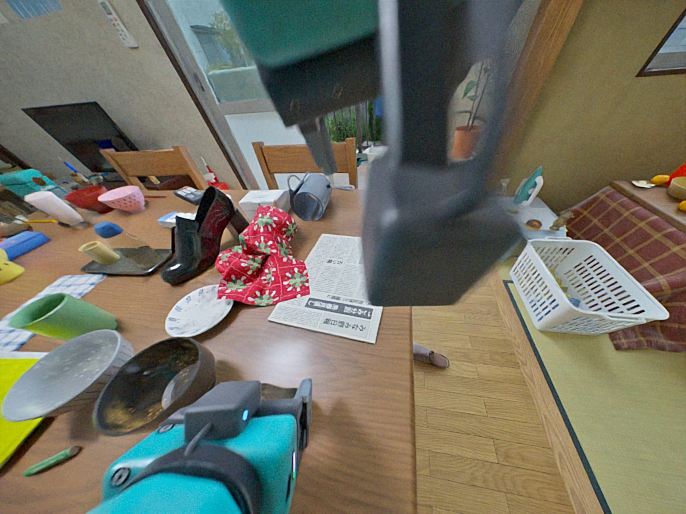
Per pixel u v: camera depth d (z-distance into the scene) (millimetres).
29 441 241
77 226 595
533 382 840
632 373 837
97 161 1625
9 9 1135
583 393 803
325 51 60
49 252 528
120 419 209
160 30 1135
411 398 243
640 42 927
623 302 878
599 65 997
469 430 750
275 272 375
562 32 871
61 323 282
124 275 441
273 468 104
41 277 458
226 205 437
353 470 203
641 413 748
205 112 1433
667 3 841
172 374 264
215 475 89
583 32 927
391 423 227
